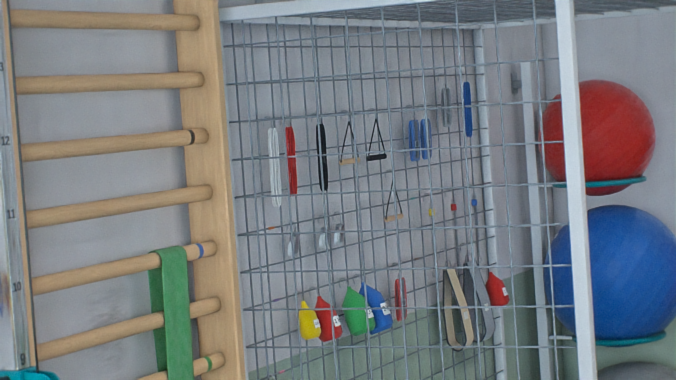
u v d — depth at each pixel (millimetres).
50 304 3742
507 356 6376
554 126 6309
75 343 3655
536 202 6539
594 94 6284
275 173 4620
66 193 3815
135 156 4082
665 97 6709
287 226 4739
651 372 6338
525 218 6626
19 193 3433
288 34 4844
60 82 3645
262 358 4622
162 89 4208
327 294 5004
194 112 4225
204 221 4237
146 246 4110
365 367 5223
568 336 6536
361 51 5294
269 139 4612
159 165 4180
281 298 4655
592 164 6248
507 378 6366
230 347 4233
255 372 4582
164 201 4011
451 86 5973
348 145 5088
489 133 6189
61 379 3768
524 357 6548
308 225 4909
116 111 4015
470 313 5924
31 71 3714
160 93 4198
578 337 4029
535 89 6800
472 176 6038
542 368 6581
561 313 6361
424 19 5533
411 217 5599
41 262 3718
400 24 5484
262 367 4619
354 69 5241
